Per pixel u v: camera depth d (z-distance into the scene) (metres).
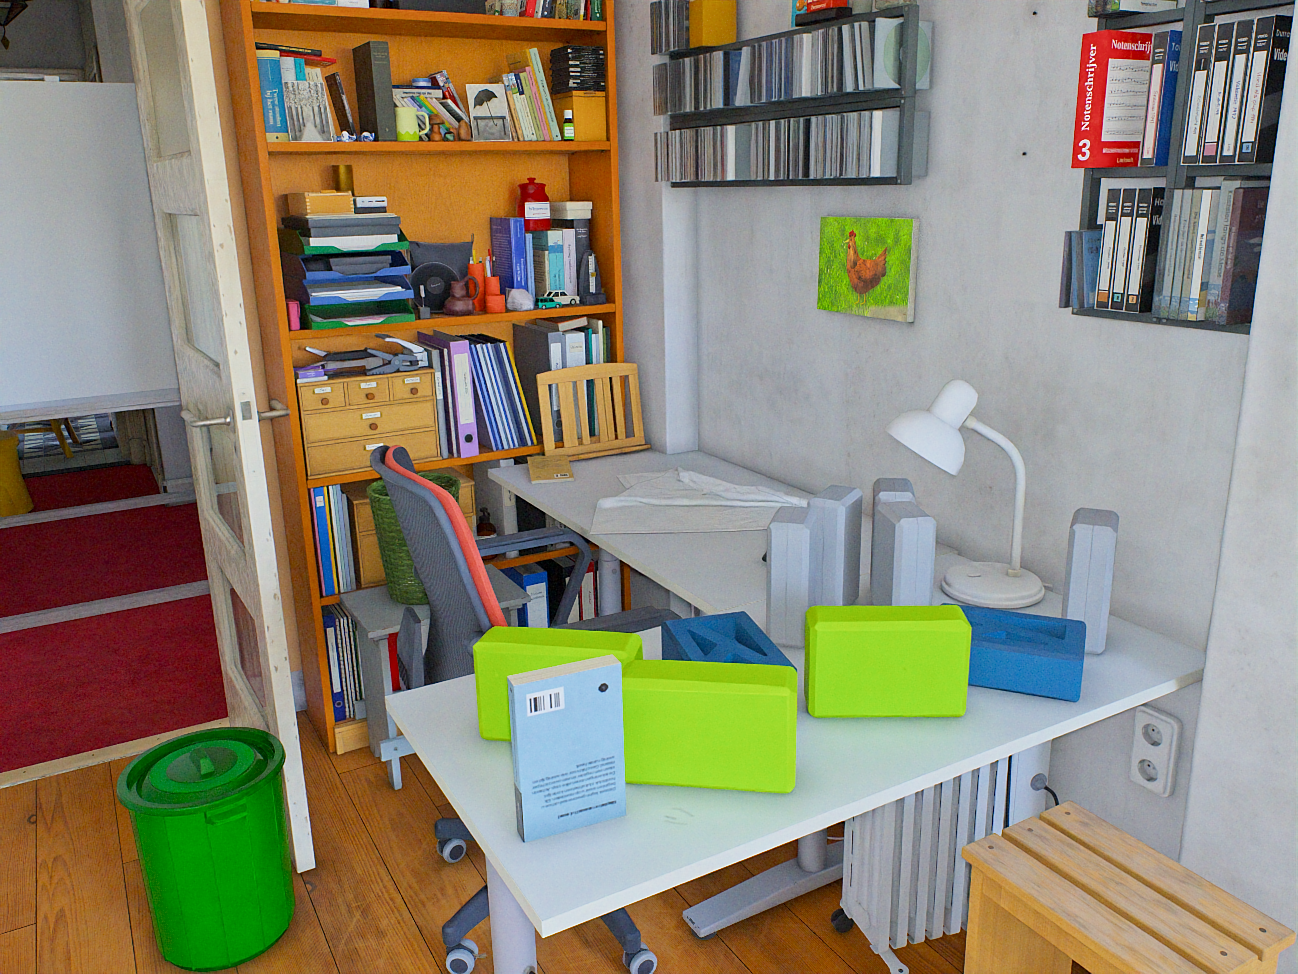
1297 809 1.481
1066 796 2.056
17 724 3.075
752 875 2.335
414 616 1.988
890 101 2.061
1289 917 1.517
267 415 2.143
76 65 5.421
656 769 1.352
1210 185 1.614
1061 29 1.800
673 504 2.526
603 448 3.031
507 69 2.967
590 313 2.967
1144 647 1.733
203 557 4.442
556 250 2.992
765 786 1.335
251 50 2.388
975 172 2.013
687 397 3.018
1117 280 1.660
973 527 2.162
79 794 2.710
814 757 1.426
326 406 2.670
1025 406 1.995
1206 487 1.698
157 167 2.435
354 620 2.848
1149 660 1.687
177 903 2.025
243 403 2.068
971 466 2.140
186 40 1.877
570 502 2.590
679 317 2.943
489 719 1.468
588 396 3.043
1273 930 1.419
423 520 1.809
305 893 2.309
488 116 2.706
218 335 2.091
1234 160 1.470
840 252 2.362
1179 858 1.666
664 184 2.824
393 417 2.762
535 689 1.210
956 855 1.966
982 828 1.968
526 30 2.764
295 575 2.925
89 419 7.210
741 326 2.784
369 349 2.689
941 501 2.231
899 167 2.068
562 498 2.624
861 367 2.389
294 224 2.603
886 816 1.889
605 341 3.029
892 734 1.481
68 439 6.635
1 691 3.281
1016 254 1.958
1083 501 1.912
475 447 2.877
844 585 1.859
